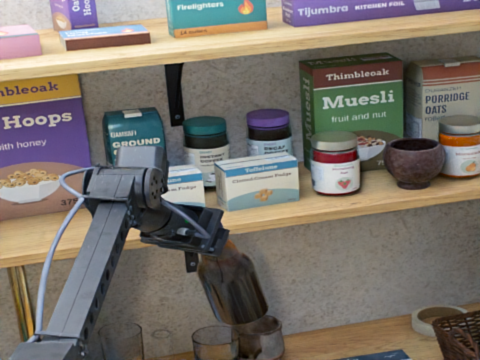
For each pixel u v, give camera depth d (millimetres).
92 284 1190
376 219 2091
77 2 1673
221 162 1775
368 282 2147
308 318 2143
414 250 2145
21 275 1813
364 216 2081
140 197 1361
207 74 1875
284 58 1902
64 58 1567
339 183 1797
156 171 1399
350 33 1643
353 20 1718
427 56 1977
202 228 1449
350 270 2123
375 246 2116
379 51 1946
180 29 1656
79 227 1738
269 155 1798
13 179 1756
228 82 1892
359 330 2140
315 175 1809
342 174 1791
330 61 1865
